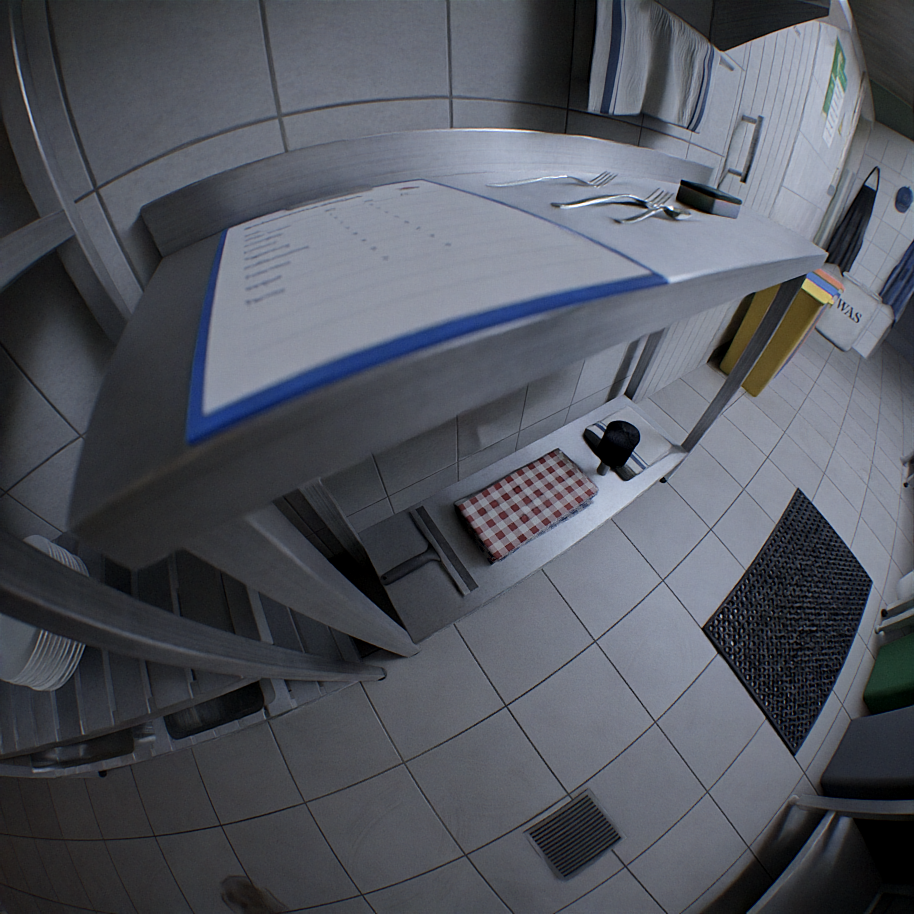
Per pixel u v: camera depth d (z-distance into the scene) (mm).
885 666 488
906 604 541
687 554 942
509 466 926
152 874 278
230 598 318
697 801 491
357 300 126
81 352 247
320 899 370
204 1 83
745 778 493
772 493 1053
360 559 845
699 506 1043
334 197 268
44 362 218
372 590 918
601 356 885
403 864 462
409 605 708
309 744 651
